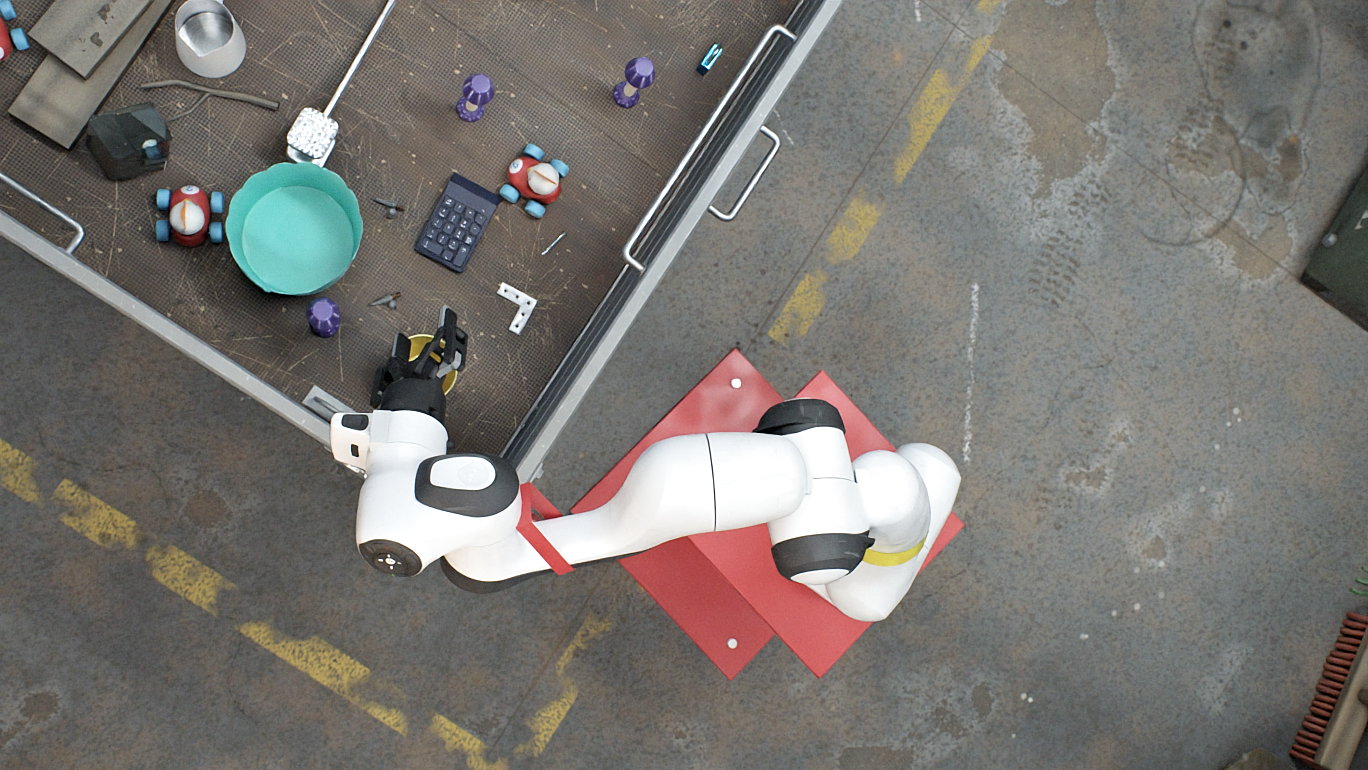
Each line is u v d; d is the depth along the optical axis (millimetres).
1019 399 3174
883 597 2075
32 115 2290
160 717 2816
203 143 2355
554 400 2201
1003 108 3205
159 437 2844
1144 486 3215
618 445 3006
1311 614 3268
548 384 2435
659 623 3001
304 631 2872
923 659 3100
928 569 3114
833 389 2482
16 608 2781
